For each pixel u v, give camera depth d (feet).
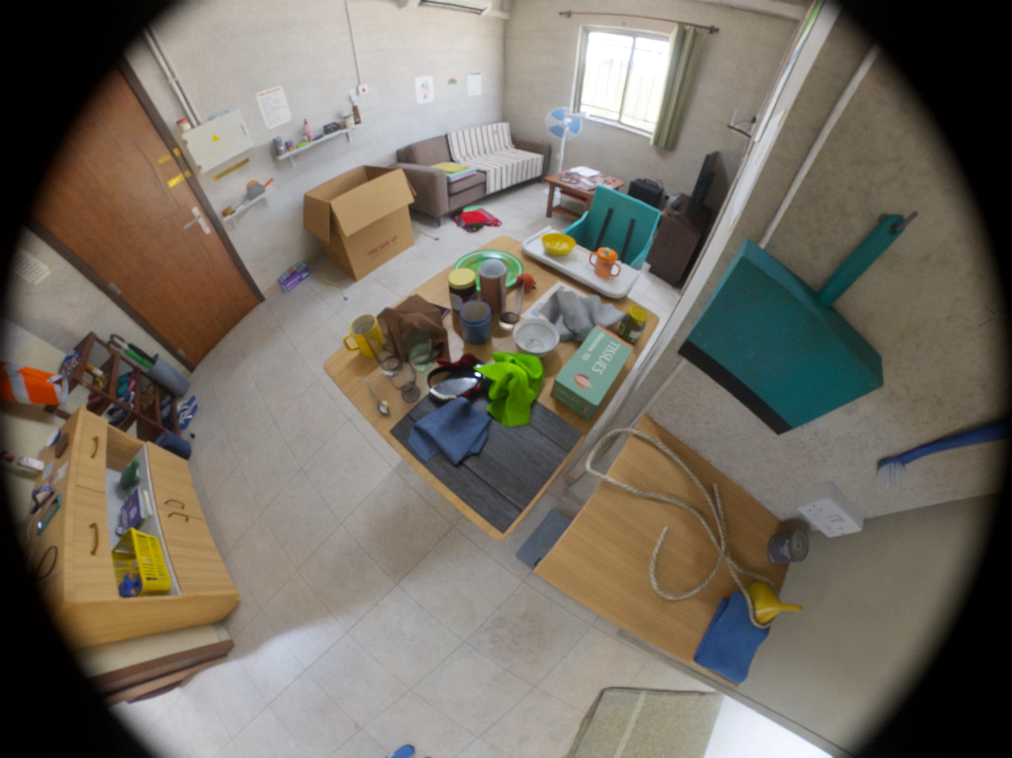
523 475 2.114
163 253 3.231
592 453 1.988
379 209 5.643
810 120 0.379
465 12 4.045
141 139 1.672
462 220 8.032
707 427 1.598
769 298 0.741
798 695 0.562
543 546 3.886
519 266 3.204
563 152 8.865
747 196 0.813
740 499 1.592
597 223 3.873
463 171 6.973
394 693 2.552
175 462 3.437
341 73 3.802
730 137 4.692
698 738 1.866
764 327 0.841
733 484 1.655
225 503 3.776
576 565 1.451
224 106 2.491
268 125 3.543
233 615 2.693
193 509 3.197
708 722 1.998
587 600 1.338
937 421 0.389
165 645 1.397
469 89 6.784
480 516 1.957
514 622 3.346
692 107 4.741
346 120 4.714
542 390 2.476
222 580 2.689
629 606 1.300
